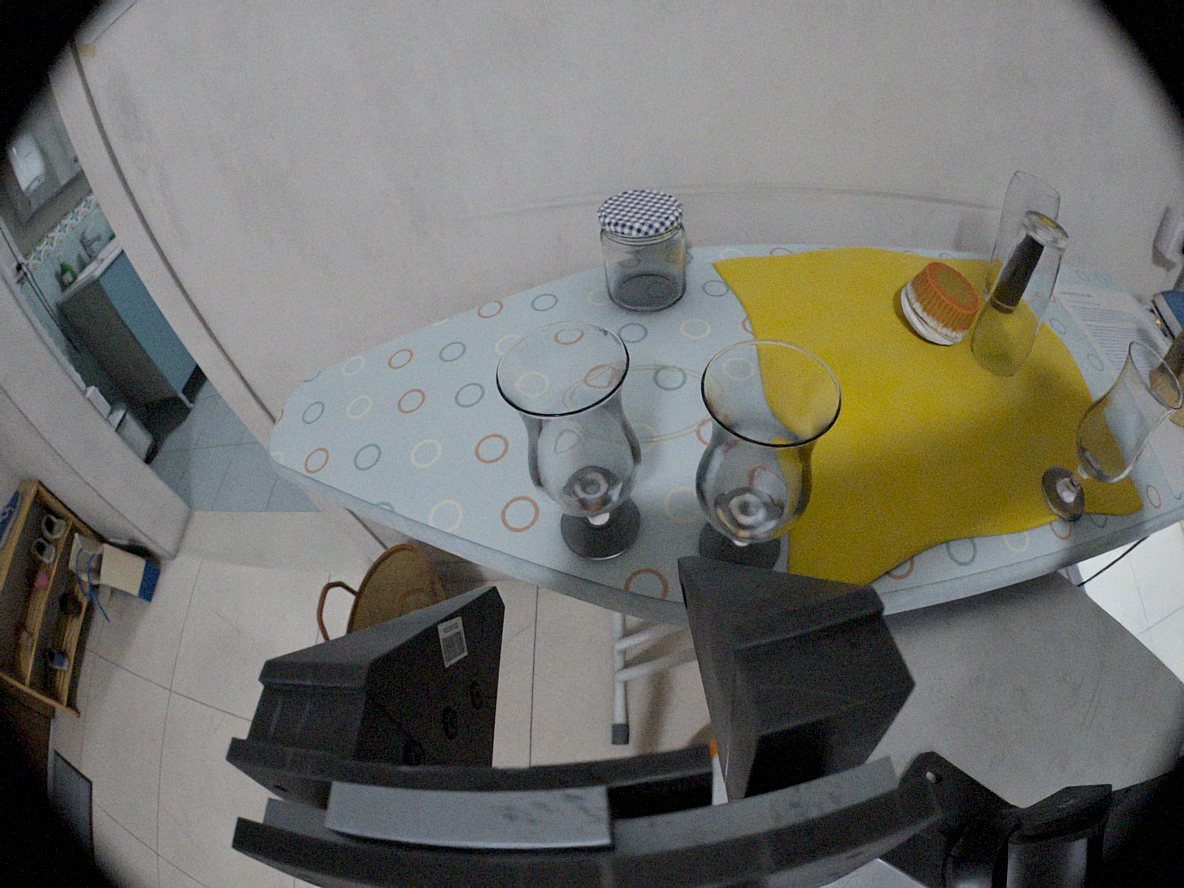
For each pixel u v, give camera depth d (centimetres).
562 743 95.4
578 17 33.1
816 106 38.6
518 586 119.7
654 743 93.4
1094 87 26.1
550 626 112.7
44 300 110.7
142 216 41.6
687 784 5.5
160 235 44.8
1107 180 35.0
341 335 61.4
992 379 33.4
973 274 42.1
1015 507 26.6
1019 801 18.5
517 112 40.5
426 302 58.1
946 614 28.6
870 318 39.0
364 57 34.1
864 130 39.7
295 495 144.6
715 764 25.7
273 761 5.7
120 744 87.6
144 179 38.0
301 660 7.7
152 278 48.6
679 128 41.8
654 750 92.5
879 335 37.7
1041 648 24.8
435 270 54.5
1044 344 35.1
